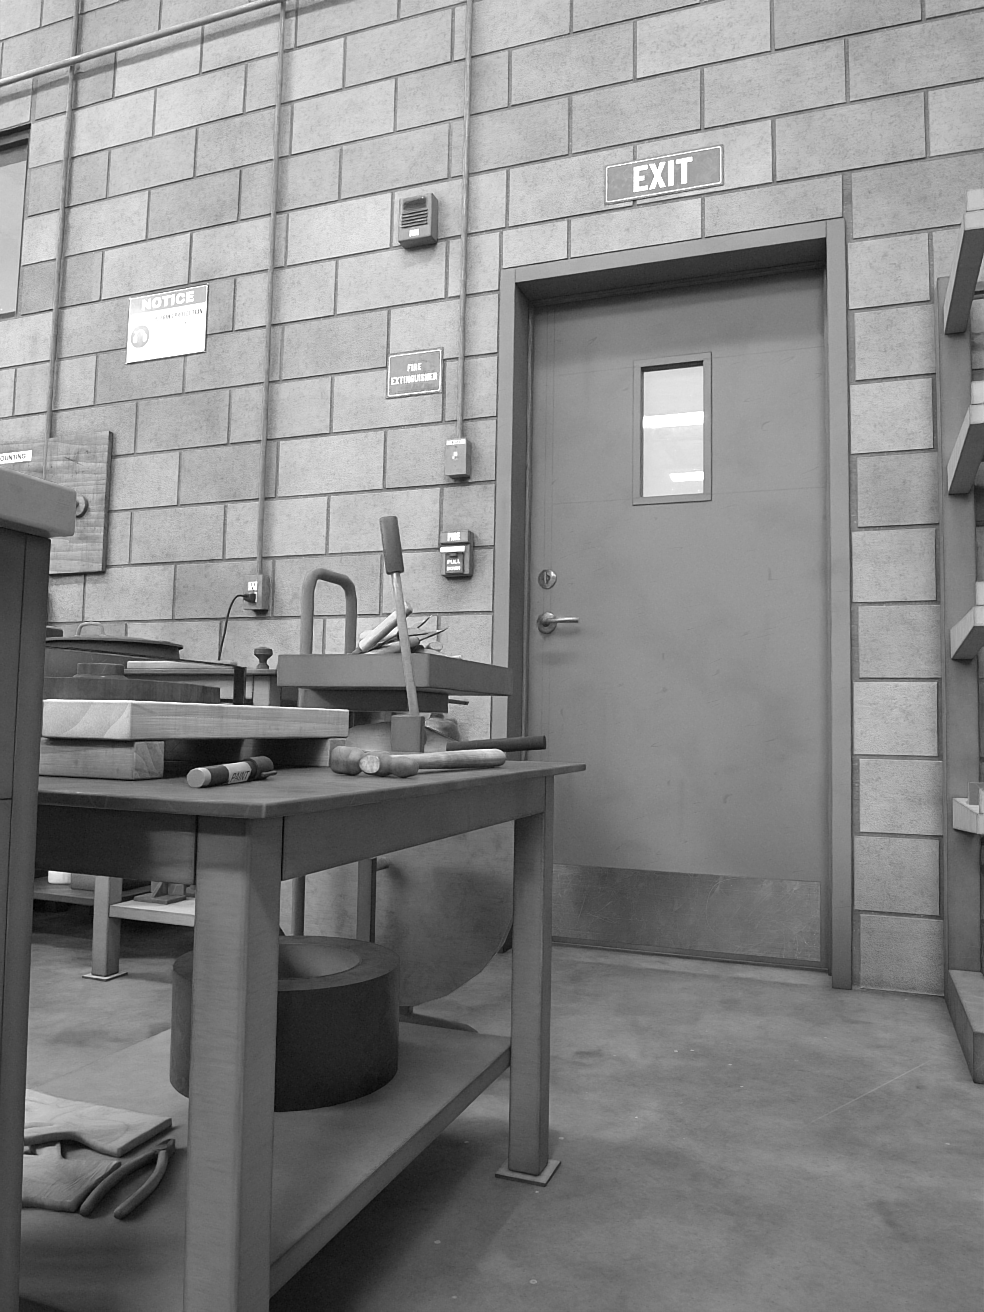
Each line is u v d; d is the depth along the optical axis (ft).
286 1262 2.857
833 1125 5.345
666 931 9.273
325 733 3.998
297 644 10.370
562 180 9.672
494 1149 4.984
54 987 7.763
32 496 1.822
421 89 10.337
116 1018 7.010
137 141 11.739
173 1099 3.994
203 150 11.342
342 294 10.497
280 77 10.929
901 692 8.208
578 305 10.067
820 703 8.929
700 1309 3.614
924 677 8.151
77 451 11.587
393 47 10.505
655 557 9.583
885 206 8.541
